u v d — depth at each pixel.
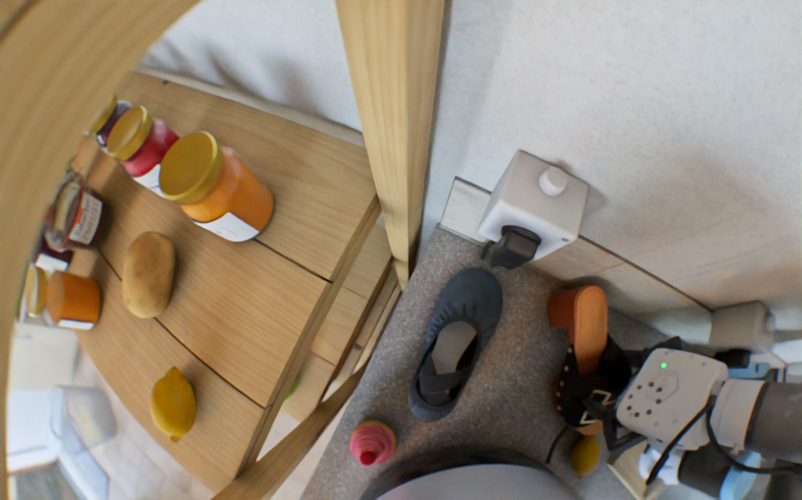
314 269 0.259
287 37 0.208
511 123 0.201
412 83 0.133
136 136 0.188
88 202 0.219
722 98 0.089
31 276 0.139
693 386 0.171
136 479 0.865
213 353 0.231
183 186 0.170
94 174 0.293
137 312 0.204
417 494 0.232
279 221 0.273
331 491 0.325
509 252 0.225
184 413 0.183
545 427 0.359
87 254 0.254
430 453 0.329
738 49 0.062
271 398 0.227
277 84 0.287
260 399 0.221
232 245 0.264
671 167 0.150
